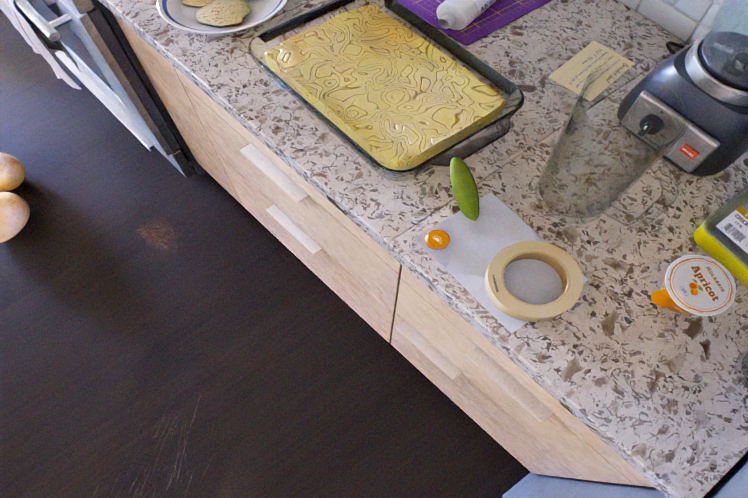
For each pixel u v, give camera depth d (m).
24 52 2.047
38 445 1.456
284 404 1.517
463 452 1.468
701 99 0.672
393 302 1.090
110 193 1.783
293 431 1.488
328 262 1.286
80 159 1.837
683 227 0.741
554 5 0.914
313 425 1.495
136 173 1.814
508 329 0.682
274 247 1.709
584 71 0.851
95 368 1.550
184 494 1.414
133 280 1.661
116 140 1.869
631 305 0.695
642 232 0.737
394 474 1.444
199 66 0.850
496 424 1.222
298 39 0.815
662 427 0.633
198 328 1.602
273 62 0.800
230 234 1.725
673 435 0.628
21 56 2.038
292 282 1.663
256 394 1.527
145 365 1.556
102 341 1.582
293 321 1.614
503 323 0.685
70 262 1.683
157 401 1.515
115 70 1.226
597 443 0.782
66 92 1.958
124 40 1.170
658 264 0.719
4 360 1.553
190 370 1.552
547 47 0.872
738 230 0.688
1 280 1.656
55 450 1.452
